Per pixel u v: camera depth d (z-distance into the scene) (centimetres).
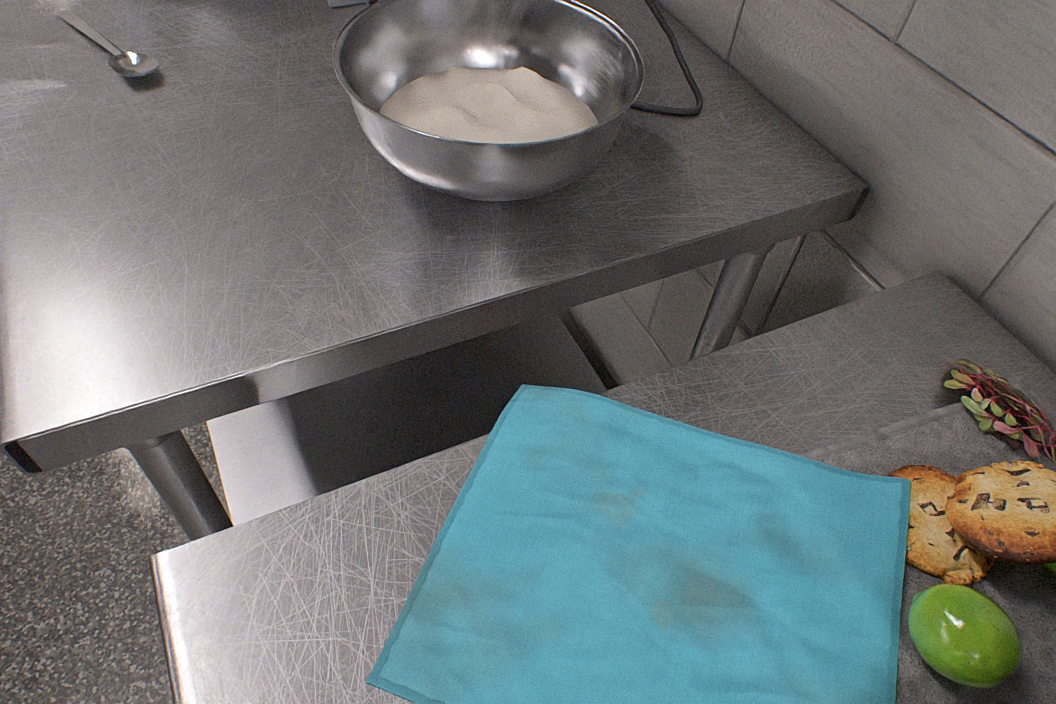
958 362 57.0
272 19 82.2
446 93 69.1
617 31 65.8
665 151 72.2
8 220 58.8
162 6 82.0
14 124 66.6
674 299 112.3
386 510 46.5
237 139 67.9
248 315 54.5
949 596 40.6
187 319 53.8
